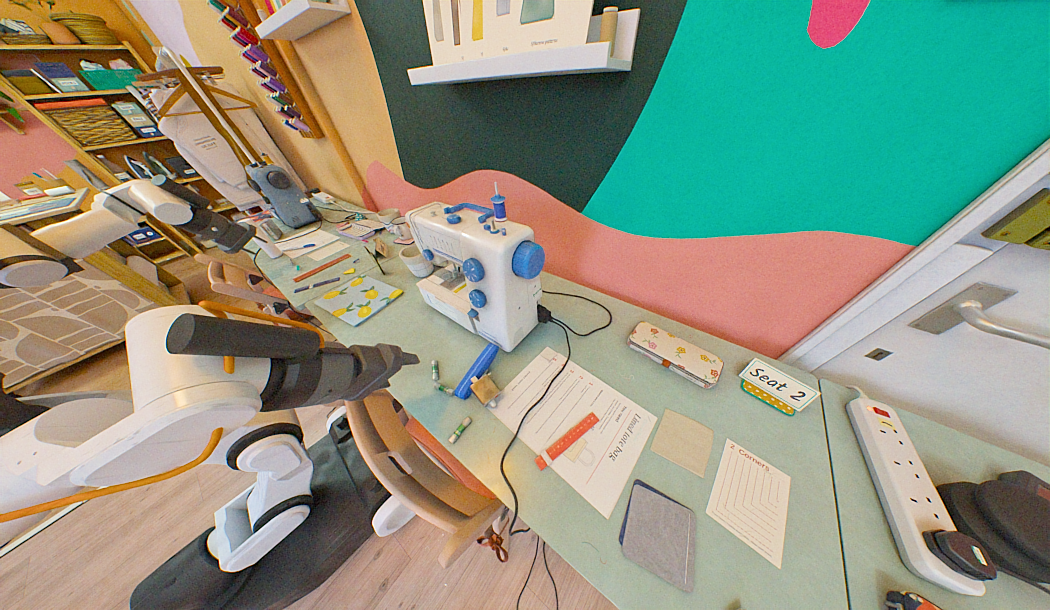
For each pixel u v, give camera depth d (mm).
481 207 494
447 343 617
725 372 532
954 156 282
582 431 447
